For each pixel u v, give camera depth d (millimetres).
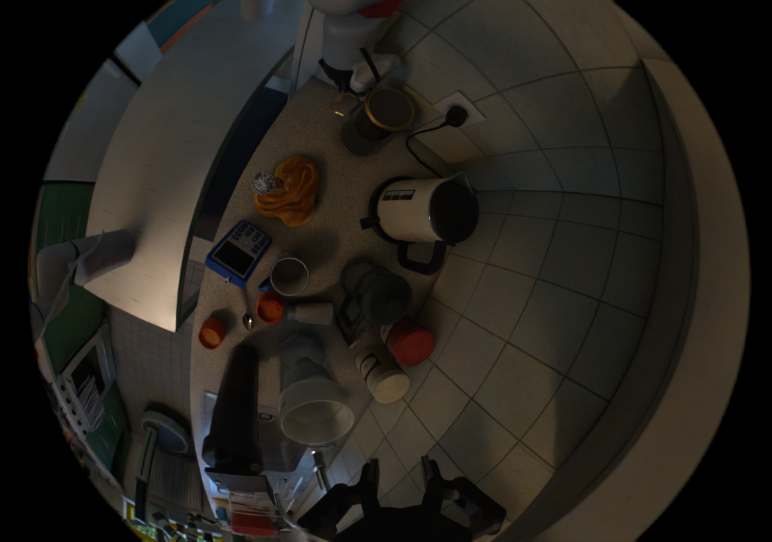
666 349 53
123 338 775
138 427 829
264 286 389
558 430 246
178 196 321
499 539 75
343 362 613
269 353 509
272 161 394
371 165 491
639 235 220
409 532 69
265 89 677
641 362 113
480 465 324
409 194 397
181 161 297
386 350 638
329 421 393
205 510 679
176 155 285
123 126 146
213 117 298
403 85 323
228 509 567
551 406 280
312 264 502
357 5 76
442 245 393
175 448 895
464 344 502
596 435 131
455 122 330
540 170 376
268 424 741
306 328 537
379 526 71
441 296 629
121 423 577
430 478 125
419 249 616
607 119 146
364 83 224
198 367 422
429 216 356
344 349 603
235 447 201
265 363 510
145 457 475
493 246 533
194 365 415
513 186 505
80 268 98
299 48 255
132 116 153
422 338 512
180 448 922
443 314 597
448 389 484
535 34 98
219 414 251
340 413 398
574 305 316
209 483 487
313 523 72
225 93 286
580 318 298
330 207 482
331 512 89
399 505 400
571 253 348
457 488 108
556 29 70
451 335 546
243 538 575
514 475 258
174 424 941
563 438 230
